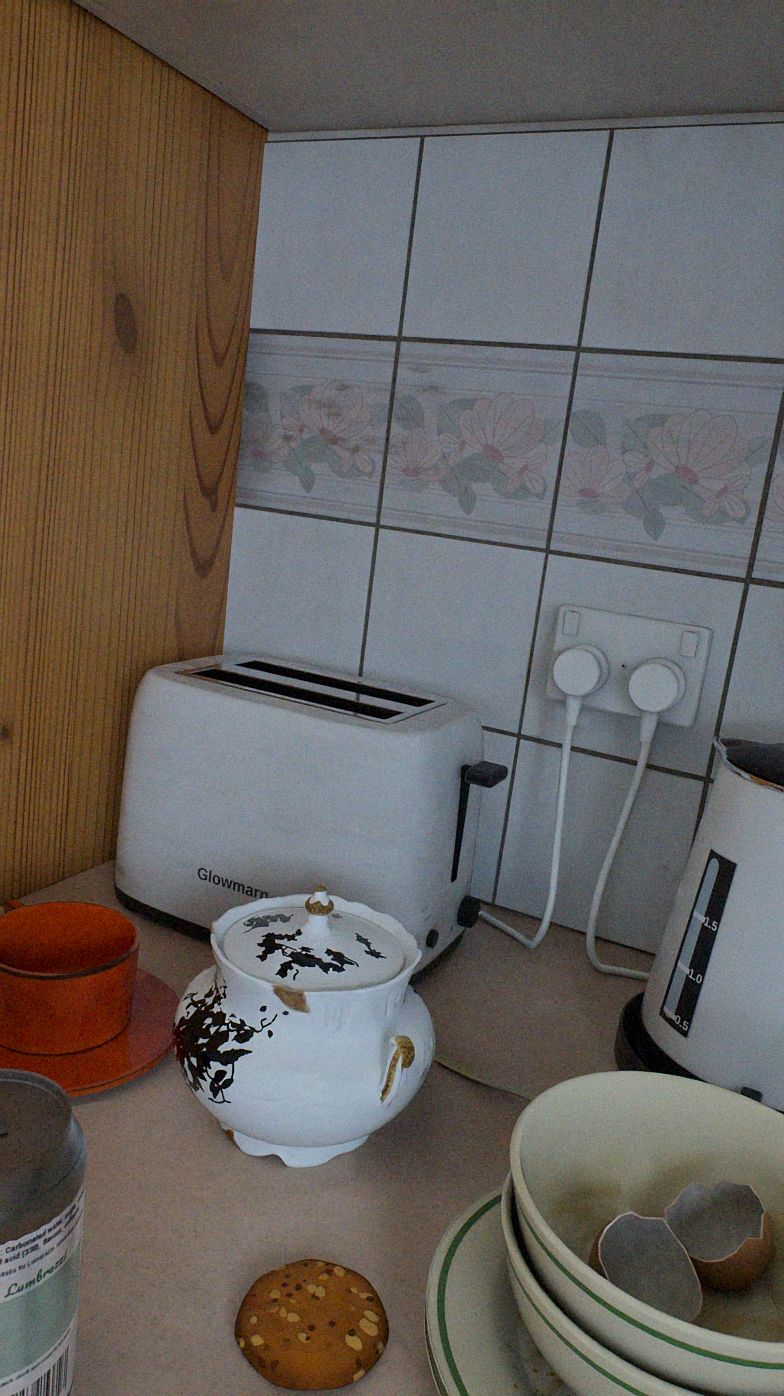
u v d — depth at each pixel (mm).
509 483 795
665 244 716
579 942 811
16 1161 315
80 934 630
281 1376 384
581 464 767
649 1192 442
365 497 854
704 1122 451
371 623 870
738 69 620
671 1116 454
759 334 697
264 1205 482
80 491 739
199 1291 428
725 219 696
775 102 661
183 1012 517
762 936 554
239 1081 475
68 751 785
